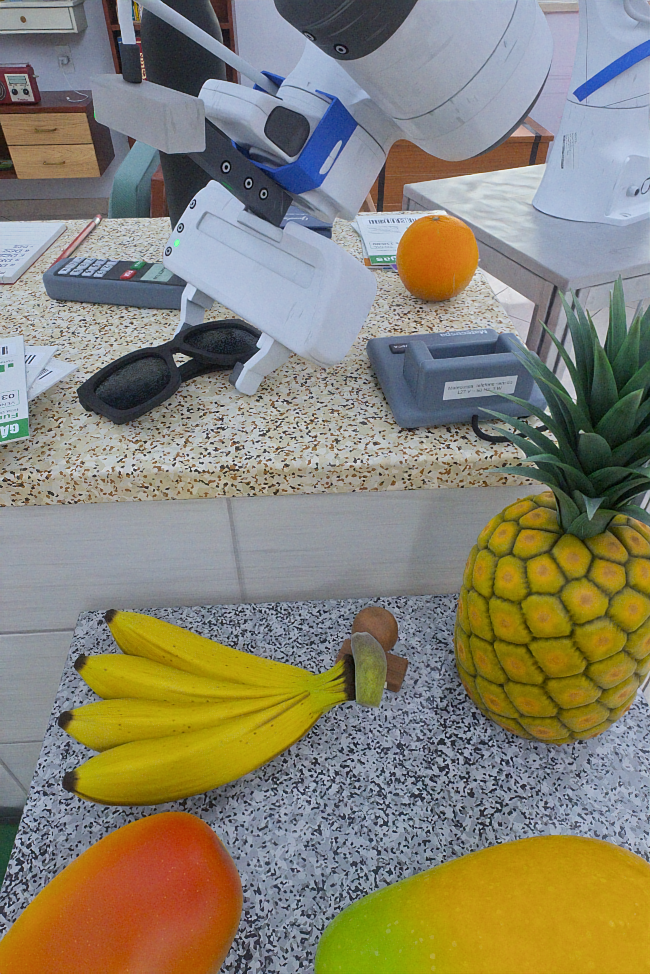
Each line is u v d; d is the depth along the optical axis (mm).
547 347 824
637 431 286
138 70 348
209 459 412
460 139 369
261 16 3084
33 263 654
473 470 420
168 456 415
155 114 326
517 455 415
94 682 380
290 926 329
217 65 541
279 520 461
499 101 348
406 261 548
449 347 440
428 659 447
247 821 367
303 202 468
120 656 394
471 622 357
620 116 823
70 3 2831
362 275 411
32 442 427
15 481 404
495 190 1011
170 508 447
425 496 453
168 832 289
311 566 499
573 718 346
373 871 348
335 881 344
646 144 864
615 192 870
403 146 3034
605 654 312
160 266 583
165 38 515
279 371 493
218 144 380
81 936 263
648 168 885
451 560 503
